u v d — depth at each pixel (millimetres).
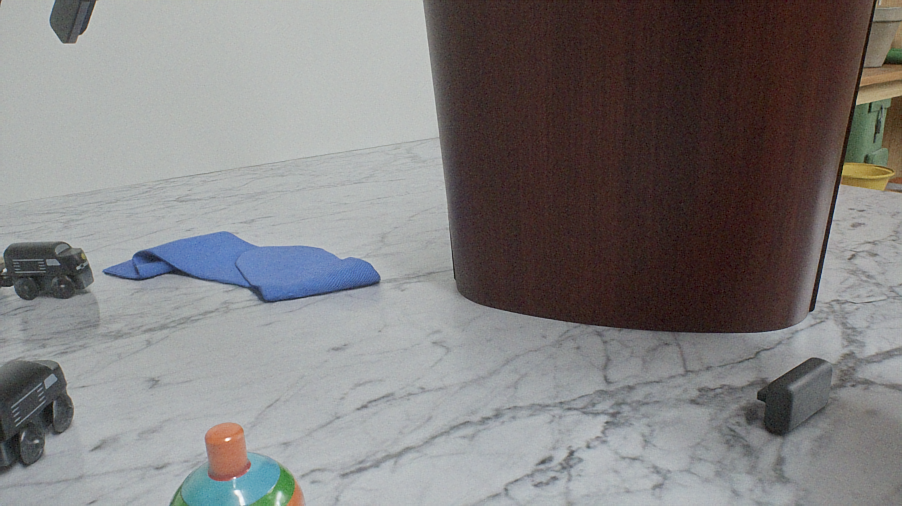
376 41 1210
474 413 398
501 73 460
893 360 439
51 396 384
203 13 1029
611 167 454
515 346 477
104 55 964
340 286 580
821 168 443
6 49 896
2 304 586
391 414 400
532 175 478
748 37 405
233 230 774
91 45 952
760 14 399
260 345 493
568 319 510
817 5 395
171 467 359
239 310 555
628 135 443
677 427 377
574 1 422
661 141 438
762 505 316
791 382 362
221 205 885
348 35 1176
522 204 490
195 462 363
